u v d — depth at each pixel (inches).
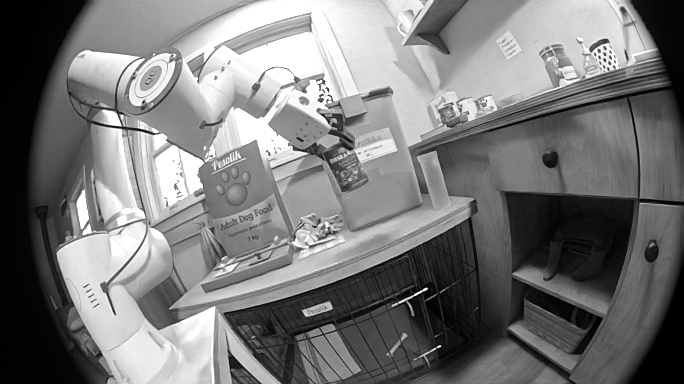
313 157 37.35
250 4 32.02
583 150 6.28
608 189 4.71
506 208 16.21
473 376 15.31
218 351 6.64
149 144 32.14
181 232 31.86
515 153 12.63
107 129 5.15
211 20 29.96
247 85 9.34
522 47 15.94
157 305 22.12
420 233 16.24
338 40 37.53
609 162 4.34
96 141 4.25
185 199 34.96
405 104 40.98
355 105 20.02
